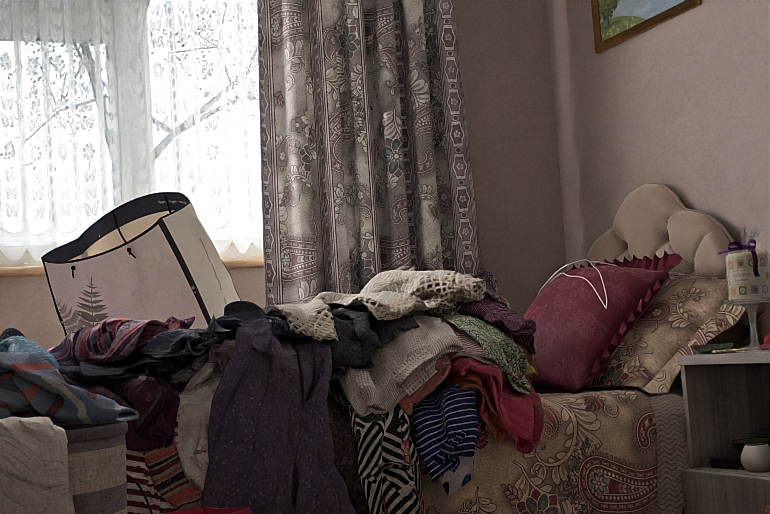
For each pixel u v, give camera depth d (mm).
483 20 3932
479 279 2771
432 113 3766
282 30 3539
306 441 2378
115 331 2442
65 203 3425
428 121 3654
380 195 3665
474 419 2512
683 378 2759
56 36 3457
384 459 2432
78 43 3499
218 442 2309
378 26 3637
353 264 3616
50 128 3414
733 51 3131
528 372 2745
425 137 3644
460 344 2530
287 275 3504
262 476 2332
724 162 3181
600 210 3754
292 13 3520
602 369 2955
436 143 3758
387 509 2426
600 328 2954
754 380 2821
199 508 2198
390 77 3619
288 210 3508
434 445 2477
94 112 3463
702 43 3250
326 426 2408
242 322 2459
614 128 3664
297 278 3464
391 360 2543
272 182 3536
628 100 3588
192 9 3650
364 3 3712
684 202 3350
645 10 3481
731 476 2567
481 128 3891
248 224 3648
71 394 1699
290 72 3506
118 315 2739
